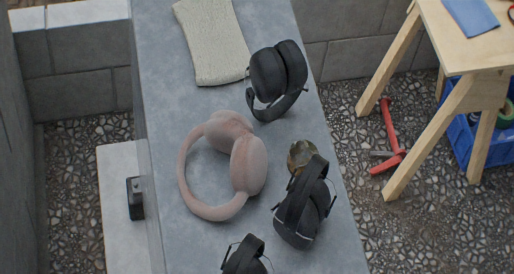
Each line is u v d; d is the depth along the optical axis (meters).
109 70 2.507
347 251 1.321
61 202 2.454
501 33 2.052
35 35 2.286
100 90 2.573
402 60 2.917
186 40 1.551
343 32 2.687
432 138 2.362
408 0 2.646
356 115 2.830
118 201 2.366
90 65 2.460
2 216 1.715
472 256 2.550
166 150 1.391
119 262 2.248
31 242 2.208
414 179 2.696
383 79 2.670
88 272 2.332
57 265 2.324
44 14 2.308
